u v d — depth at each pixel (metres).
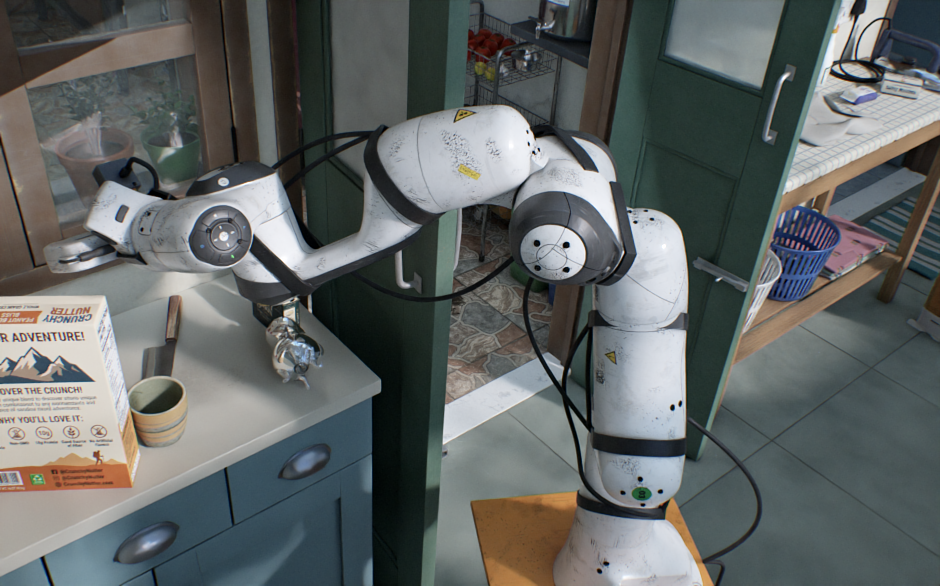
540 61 3.157
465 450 2.521
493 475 2.450
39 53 1.305
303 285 1.076
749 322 2.667
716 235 2.186
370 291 1.623
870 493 2.467
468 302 3.093
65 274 1.507
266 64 1.566
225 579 1.534
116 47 1.373
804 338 3.024
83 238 1.096
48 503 1.263
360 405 1.524
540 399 2.709
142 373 1.494
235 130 1.575
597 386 1.077
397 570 1.947
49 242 1.460
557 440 2.571
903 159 4.089
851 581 2.225
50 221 1.443
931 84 2.773
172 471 1.323
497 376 2.785
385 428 1.788
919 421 2.716
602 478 1.065
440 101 1.226
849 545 2.316
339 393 1.479
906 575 2.248
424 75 1.242
